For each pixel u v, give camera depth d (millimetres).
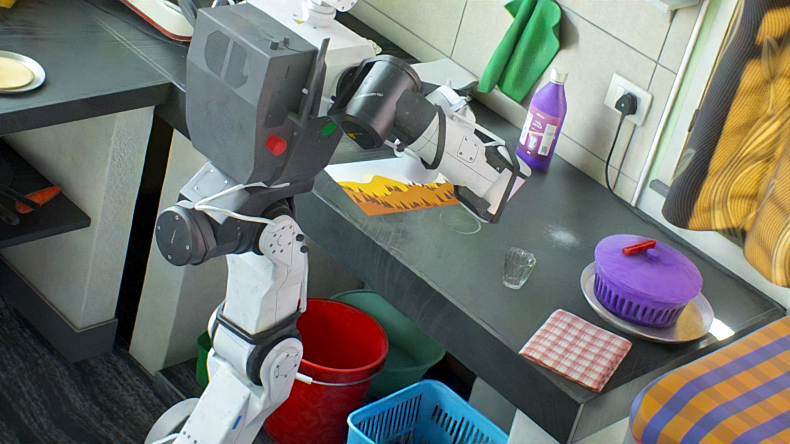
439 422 4001
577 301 3459
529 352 3226
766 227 3519
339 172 3693
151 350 4195
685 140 3769
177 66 3958
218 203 3033
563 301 3445
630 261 3436
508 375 3256
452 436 3977
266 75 2830
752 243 3559
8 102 3606
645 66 3807
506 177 2952
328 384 3837
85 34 3987
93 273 4074
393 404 3909
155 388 4155
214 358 3451
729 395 3090
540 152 3920
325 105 2933
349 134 2887
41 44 3885
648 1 3621
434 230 3571
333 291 4555
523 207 3764
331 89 2926
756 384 3148
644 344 3376
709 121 3526
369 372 3922
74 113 3709
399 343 4487
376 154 3814
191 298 4115
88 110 3735
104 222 4009
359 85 2921
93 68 3843
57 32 3960
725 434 2980
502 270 3494
